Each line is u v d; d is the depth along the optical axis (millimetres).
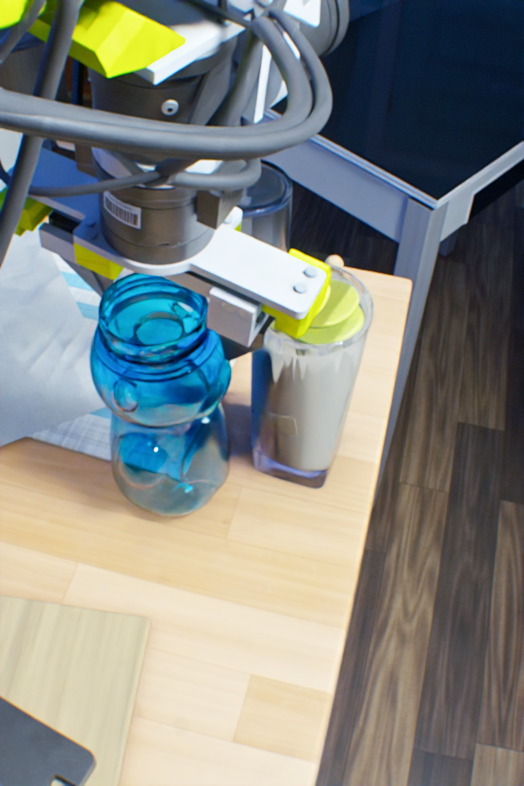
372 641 1399
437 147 1043
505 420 1725
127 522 524
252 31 257
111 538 516
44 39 248
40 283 663
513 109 1118
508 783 1234
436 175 1001
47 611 472
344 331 443
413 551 1517
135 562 506
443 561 1504
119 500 535
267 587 496
